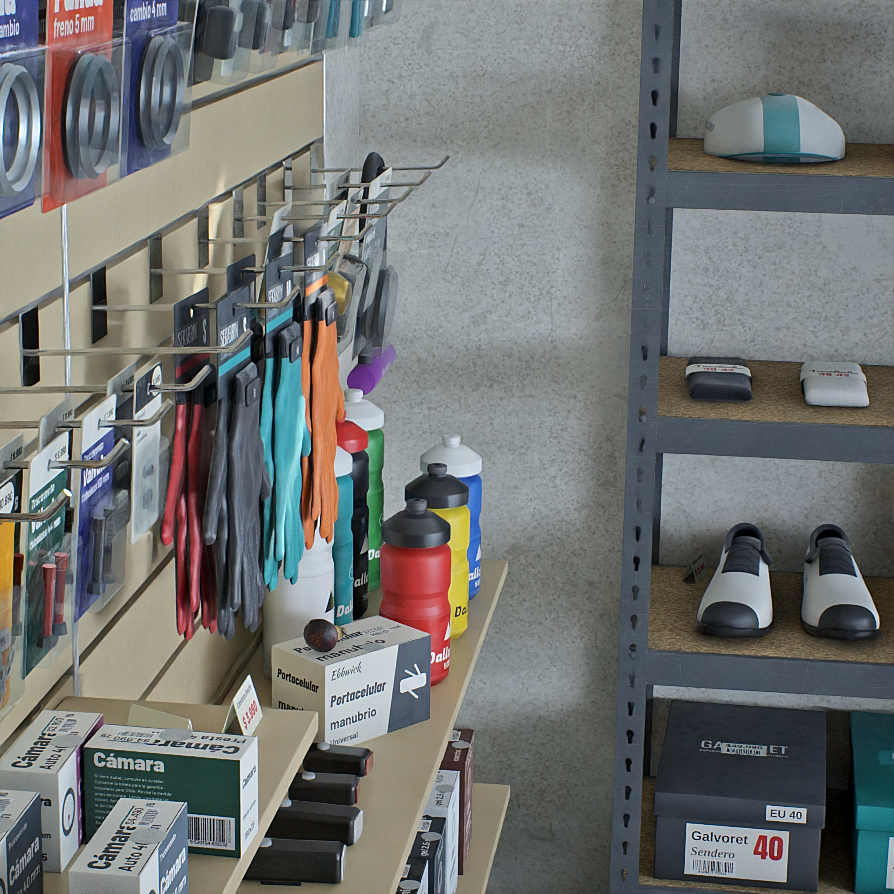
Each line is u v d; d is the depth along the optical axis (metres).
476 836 2.653
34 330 1.575
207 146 2.078
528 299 3.051
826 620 2.768
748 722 3.051
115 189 1.773
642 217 2.607
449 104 3.000
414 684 2.181
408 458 3.129
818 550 2.883
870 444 2.640
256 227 2.311
